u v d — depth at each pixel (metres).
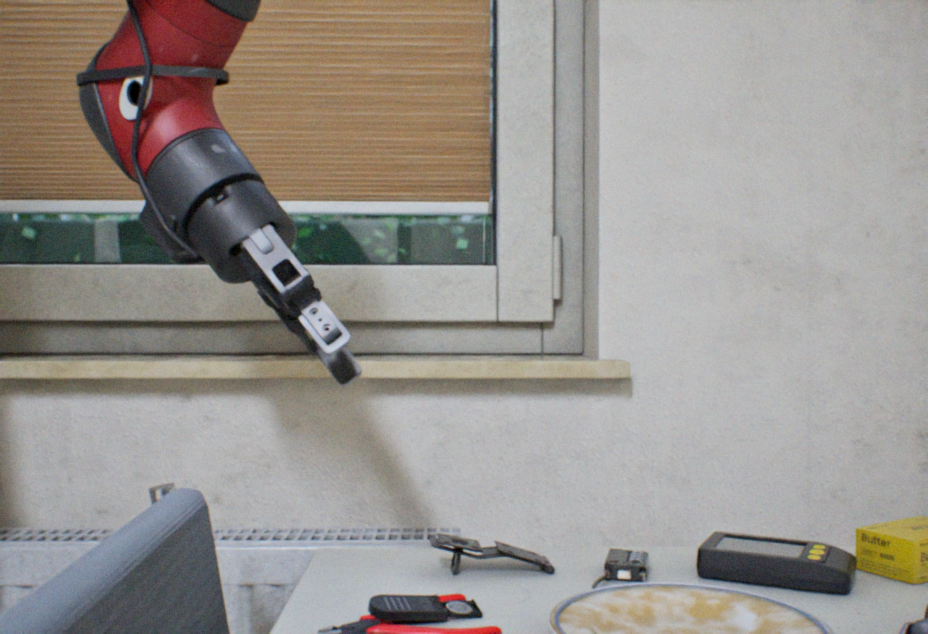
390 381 1.094
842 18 1.102
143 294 1.185
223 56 0.756
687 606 0.712
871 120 1.104
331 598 0.766
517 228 1.194
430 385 1.095
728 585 0.804
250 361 1.052
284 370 1.051
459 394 1.096
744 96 1.101
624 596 0.720
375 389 1.093
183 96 0.752
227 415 1.090
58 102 1.198
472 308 1.194
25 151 1.196
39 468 1.086
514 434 1.097
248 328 1.210
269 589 0.995
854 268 1.105
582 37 1.216
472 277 1.194
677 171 1.099
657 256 1.100
